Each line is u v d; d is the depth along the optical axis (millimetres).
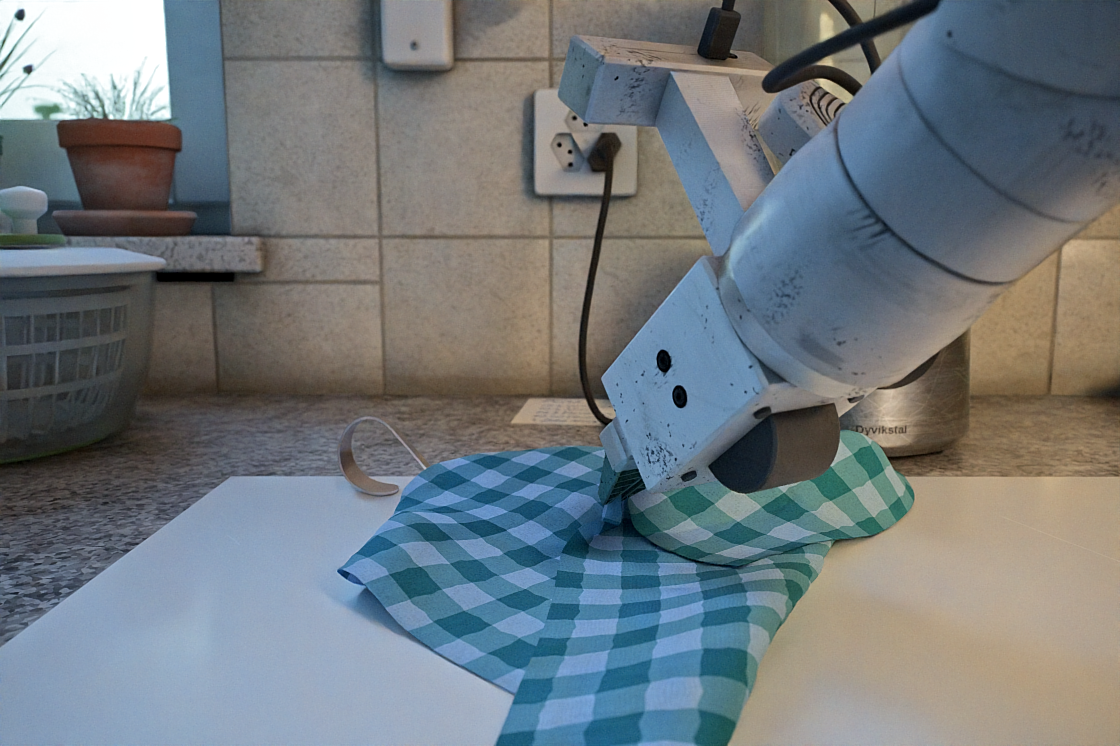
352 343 815
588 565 384
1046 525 447
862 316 257
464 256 803
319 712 272
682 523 423
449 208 796
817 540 397
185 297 807
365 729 263
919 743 256
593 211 797
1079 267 807
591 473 477
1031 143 210
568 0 770
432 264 804
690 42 775
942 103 219
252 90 780
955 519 456
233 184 792
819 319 265
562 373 820
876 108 238
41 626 331
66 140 804
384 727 264
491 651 309
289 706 275
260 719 268
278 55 776
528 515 432
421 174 792
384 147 788
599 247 680
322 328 812
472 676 294
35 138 949
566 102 344
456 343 815
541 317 812
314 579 376
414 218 798
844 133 250
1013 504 481
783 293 269
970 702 278
